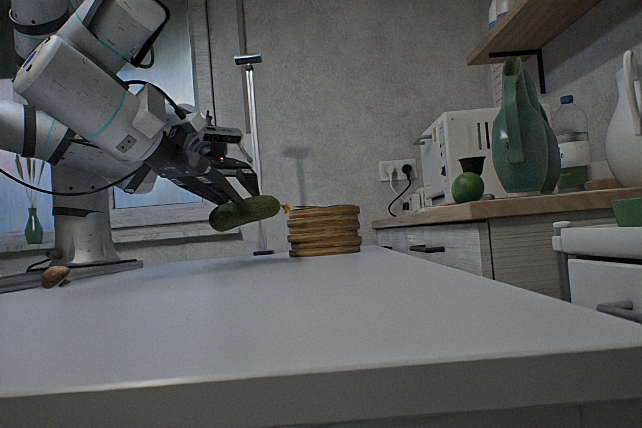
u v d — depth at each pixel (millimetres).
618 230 591
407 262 780
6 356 293
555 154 1151
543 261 886
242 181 1119
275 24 2221
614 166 1025
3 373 250
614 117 1029
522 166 955
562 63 1591
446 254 1102
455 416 219
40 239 2199
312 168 2205
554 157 1145
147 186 1254
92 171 1202
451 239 1054
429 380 210
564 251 723
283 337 281
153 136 824
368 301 393
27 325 420
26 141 1115
